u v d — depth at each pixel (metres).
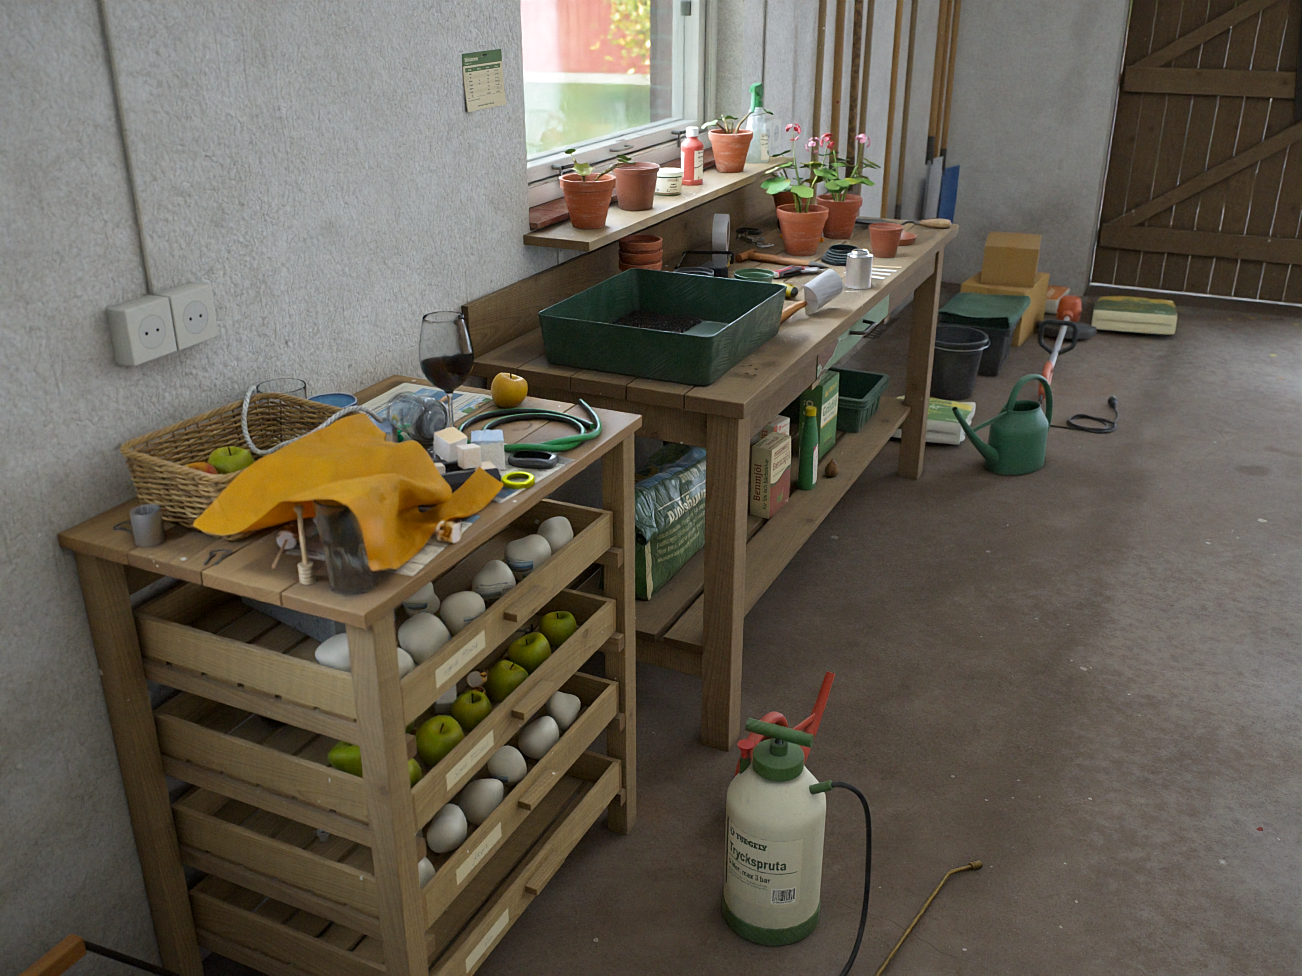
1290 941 2.228
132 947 2.018
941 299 6.391
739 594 2.628
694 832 2.504
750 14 3.724
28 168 1.596
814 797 2.146
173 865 2.002
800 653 3.147
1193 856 2.438
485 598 1.973
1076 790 2.631
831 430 3.722
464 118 2.462
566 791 2.423
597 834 2.498
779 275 3.254
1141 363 5.389
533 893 2.102
